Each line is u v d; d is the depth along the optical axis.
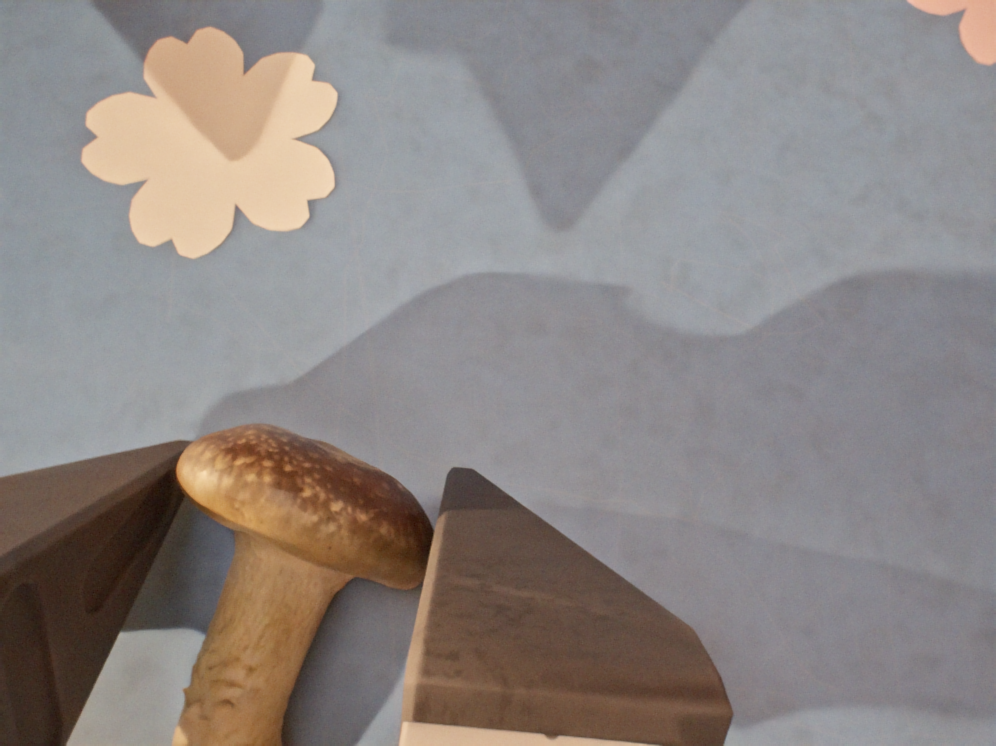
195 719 0.098
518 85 0.146
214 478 0.093
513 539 0.089
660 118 0.145
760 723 0.120
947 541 0.128
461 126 0.143
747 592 0.124
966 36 0.153
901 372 0.135
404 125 0.142
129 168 0.137
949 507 0.130
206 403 0.128
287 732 0.116
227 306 0.132
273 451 0.095
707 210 0.141
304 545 0.092
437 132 0.142
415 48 0.147
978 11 0.154
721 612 0.123
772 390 0.133
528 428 0.129
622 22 0.150
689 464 0.129
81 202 0.136
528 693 0.058
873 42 0.152
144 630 0.119
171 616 0.119
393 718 0.117
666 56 0.149
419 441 0.128
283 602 0.101
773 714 0.120
